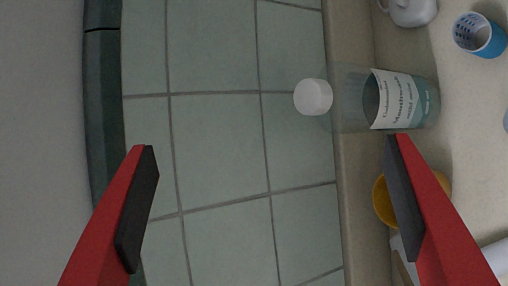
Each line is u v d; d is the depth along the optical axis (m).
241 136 0.428
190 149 0.384
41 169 0.282
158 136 0.356
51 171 0.289
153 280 0.366
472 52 0.428
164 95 0.356
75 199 0.310
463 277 0.075
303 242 0.512
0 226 0.258
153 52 0.338
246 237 0.446
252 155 0.442
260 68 0.436
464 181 0.536
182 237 0.388
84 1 0.280
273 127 0.460
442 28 0.497
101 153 0.312
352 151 0.548
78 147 0.306
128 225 0.081
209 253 0.412
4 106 0.246
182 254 0.388
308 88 0.379
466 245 0.080
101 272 0.070
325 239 0.541
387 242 0.625
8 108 0.249
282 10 0.447
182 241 0.387
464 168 0.531
